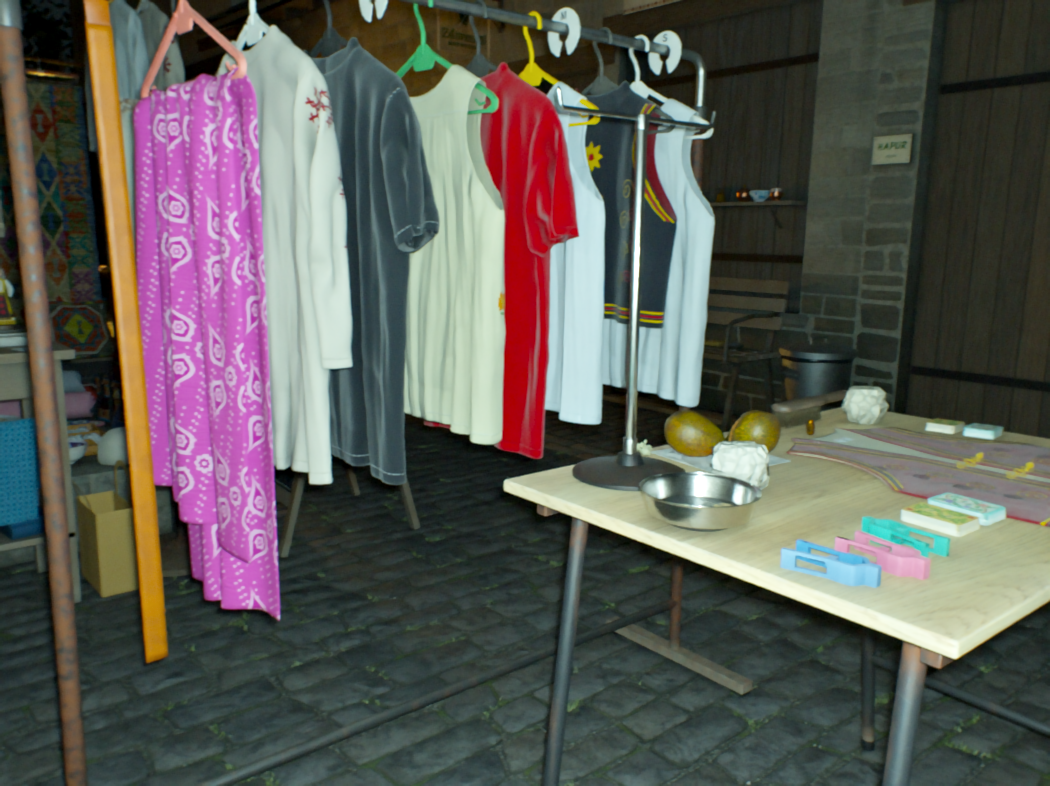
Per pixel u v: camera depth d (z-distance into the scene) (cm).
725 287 524.2
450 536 321.3
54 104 574.0
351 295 144.9
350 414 149.1
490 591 271.5
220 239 122.0
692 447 137.8
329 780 179.1
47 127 573.2
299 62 122.3
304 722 199.6
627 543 317.2
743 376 534.6
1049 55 404.4
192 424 138.8
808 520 110.9
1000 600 87.7
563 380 166.1
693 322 184.0
